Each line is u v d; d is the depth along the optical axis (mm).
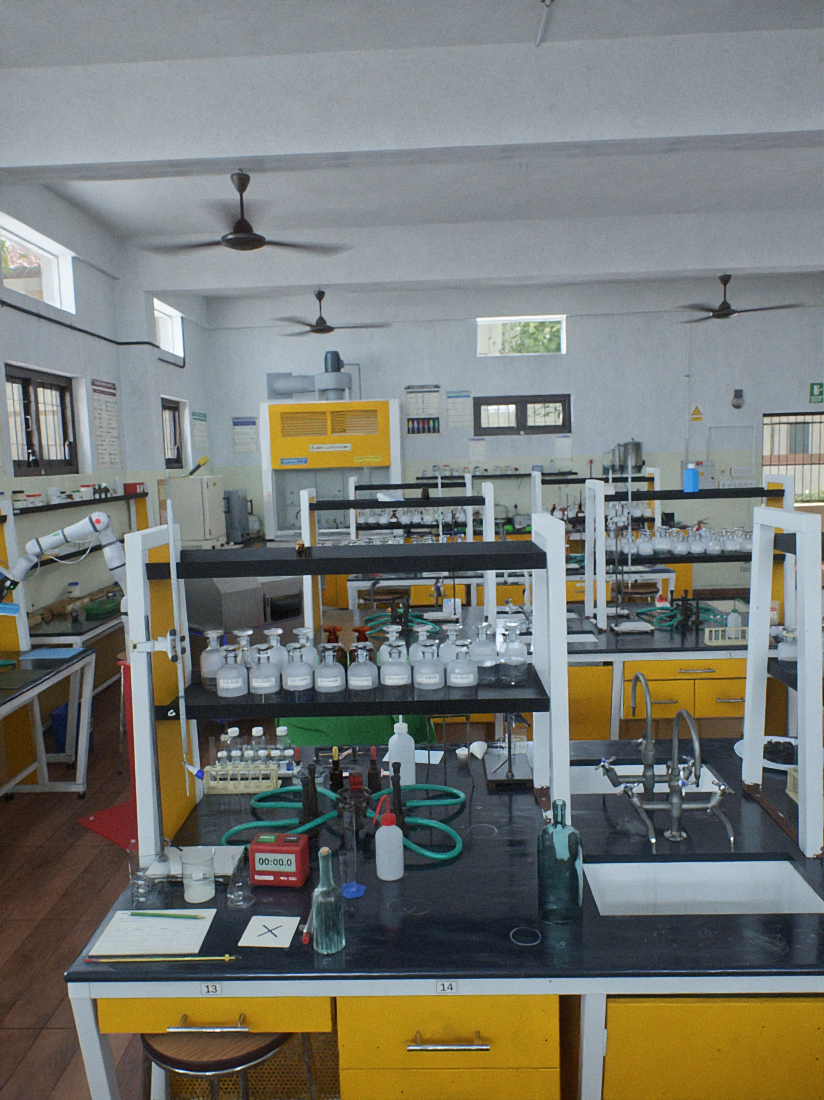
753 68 3683
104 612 5140
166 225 6349
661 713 3841
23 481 5113
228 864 1830
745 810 2072
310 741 3118
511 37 3649
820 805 1821
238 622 5046
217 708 1872
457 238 6544
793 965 1450
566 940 1545
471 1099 1517
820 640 1805
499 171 5375
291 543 8806
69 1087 2276
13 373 5220
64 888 3353
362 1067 1516
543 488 9406
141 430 6807
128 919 1659
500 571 6654
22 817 4049
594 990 1479
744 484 9279
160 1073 1903
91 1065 1569
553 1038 1497
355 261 6590
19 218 5047
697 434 9278
